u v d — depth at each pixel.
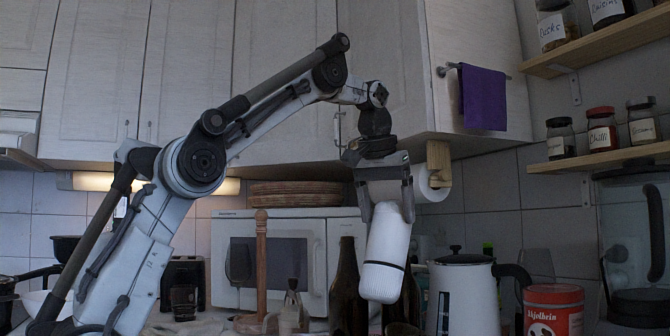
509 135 0.884
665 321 0.417
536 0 0.813
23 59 1.072
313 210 1.166
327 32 1.226
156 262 0.342
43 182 1.324
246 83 1.310
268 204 1.290
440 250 1.213
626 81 0.707
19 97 1.055
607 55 0.728
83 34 1.157
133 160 0.393
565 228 0.820
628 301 0.459
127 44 1.211
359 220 1.111
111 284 0.311
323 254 1.135
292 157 1.207
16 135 0.916
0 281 0.867
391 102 0.917
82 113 1.128
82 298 0.309
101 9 1.190
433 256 1.241
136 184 1.397
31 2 1.099
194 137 0.359
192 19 1.310
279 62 1.274
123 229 0.346
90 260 0.464
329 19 1.230
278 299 1.166
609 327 0.474
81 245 0.357
